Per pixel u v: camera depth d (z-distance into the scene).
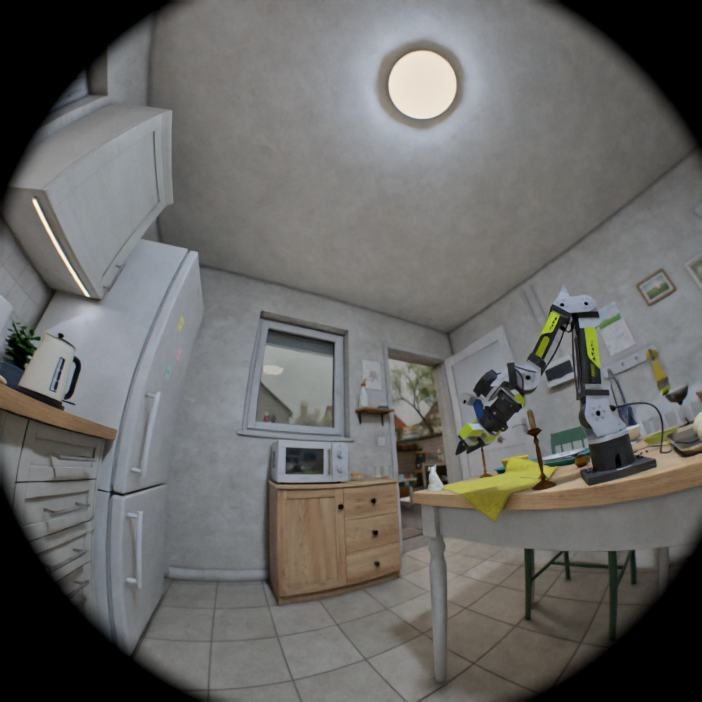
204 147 1.029
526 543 0.380
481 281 2.315
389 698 0.292
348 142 1.154
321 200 1.505
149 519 0.671
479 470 2.135
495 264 2.088
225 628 0.561
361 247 1.916
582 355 0.410
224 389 1.598
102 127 0.404
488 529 0.479
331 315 2.409
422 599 0.900
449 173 1.329
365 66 0.769
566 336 1.792
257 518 1.306
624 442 0.288
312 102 0.924
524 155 1.137
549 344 0.457
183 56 0.540
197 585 0.847
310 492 1.234
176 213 1.387
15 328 0.332
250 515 1.294
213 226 1.565
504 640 0.457
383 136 1.126
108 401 0.591
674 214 0.863
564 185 1.266
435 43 0.644
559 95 0.736
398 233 1.796
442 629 0.444
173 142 0.938
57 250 0.416
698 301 0.757
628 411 1.124
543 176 1.243
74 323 0.591
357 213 1.621
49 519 0.210
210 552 1.045
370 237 1.826
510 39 0.548
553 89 0.717
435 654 0.401
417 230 1.770
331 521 1.208
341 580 1.038
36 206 0.262
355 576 1.082
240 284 2.038
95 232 0.538
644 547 0.173
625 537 0.211
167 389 0.961
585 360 0.398
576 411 1.582
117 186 0.565
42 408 0.235
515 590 0.775
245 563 1.113
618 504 0.249
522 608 0.614
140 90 0.569
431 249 1.947
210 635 0.488
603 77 0.533
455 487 0.665
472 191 1.437
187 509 1.109
